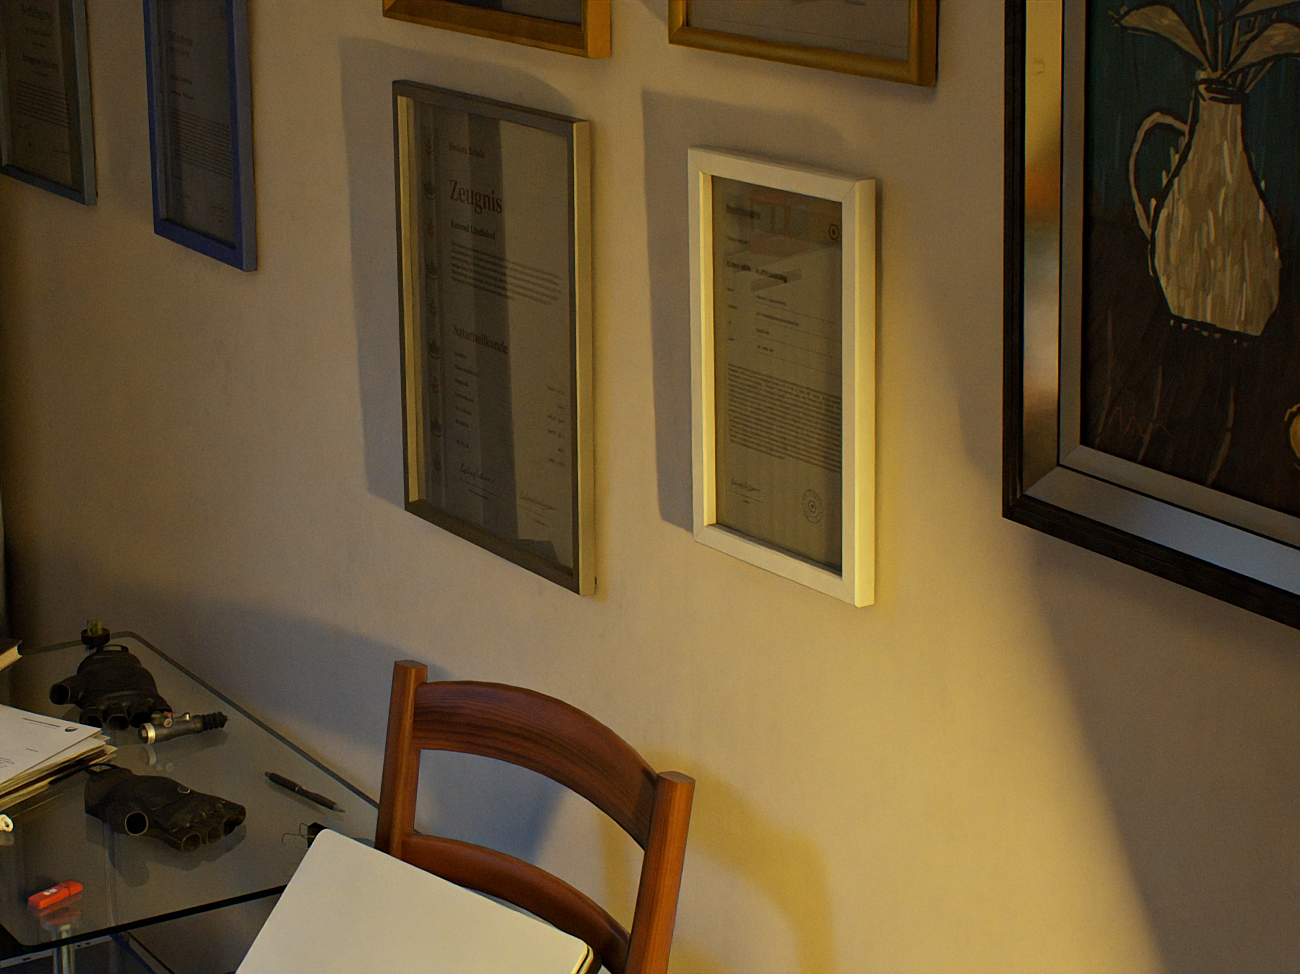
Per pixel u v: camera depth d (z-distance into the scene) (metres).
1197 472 1.909
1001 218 2.087
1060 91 1.944
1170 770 2.013
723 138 2.379
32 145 3.721
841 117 2.236
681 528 2.519
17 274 3.859
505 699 2.640
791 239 2.295
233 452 3.327
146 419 3.540
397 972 2.616
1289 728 1.906
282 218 3.126
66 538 3.839
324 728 3.219
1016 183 1.986
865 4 2.176
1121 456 1.972
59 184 3.646
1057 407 2.010
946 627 2.212
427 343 2.858
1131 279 1.929
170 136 3.332
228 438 3.334
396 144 2.827
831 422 2.288
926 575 2.225
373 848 2.717
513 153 2.654
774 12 2.279
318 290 3.075
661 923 2.460
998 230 2.092
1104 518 1.977
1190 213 1.867
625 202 2.523
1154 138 1.883
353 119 2.949
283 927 2.725
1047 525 2.028
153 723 3.199
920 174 2.161
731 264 2.374
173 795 2.982
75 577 3.831
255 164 3.166
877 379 2.243
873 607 2.290
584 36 2.503
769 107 2.316
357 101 2.935
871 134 2.206
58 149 3.644
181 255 3.377
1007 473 2.056
